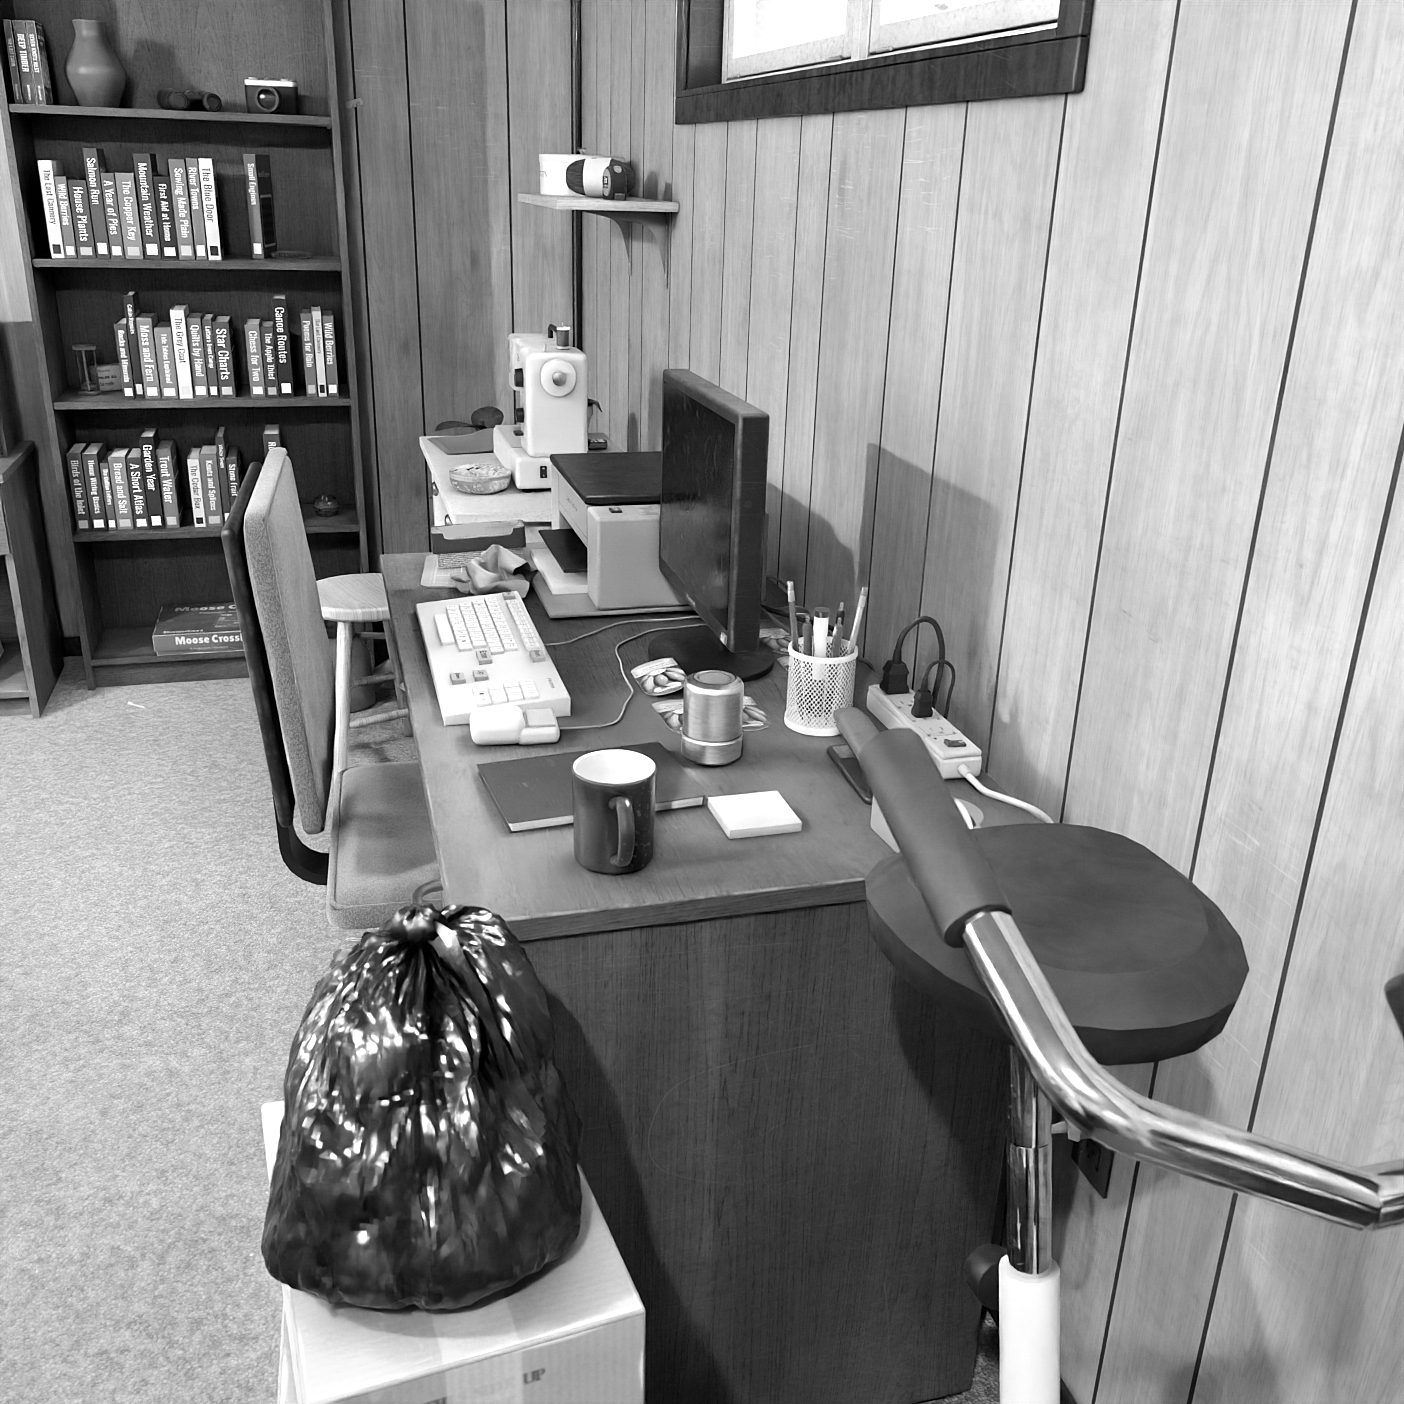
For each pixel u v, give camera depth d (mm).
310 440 3825
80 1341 1657
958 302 1636
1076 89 1341
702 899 1226
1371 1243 1071
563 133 3738
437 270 3780
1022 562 1531
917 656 1827
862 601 1552
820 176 2041
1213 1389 1292
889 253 1819
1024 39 1421
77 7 3304
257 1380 1612
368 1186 829
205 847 2843
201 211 3334
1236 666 1179
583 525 2018
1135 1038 799
